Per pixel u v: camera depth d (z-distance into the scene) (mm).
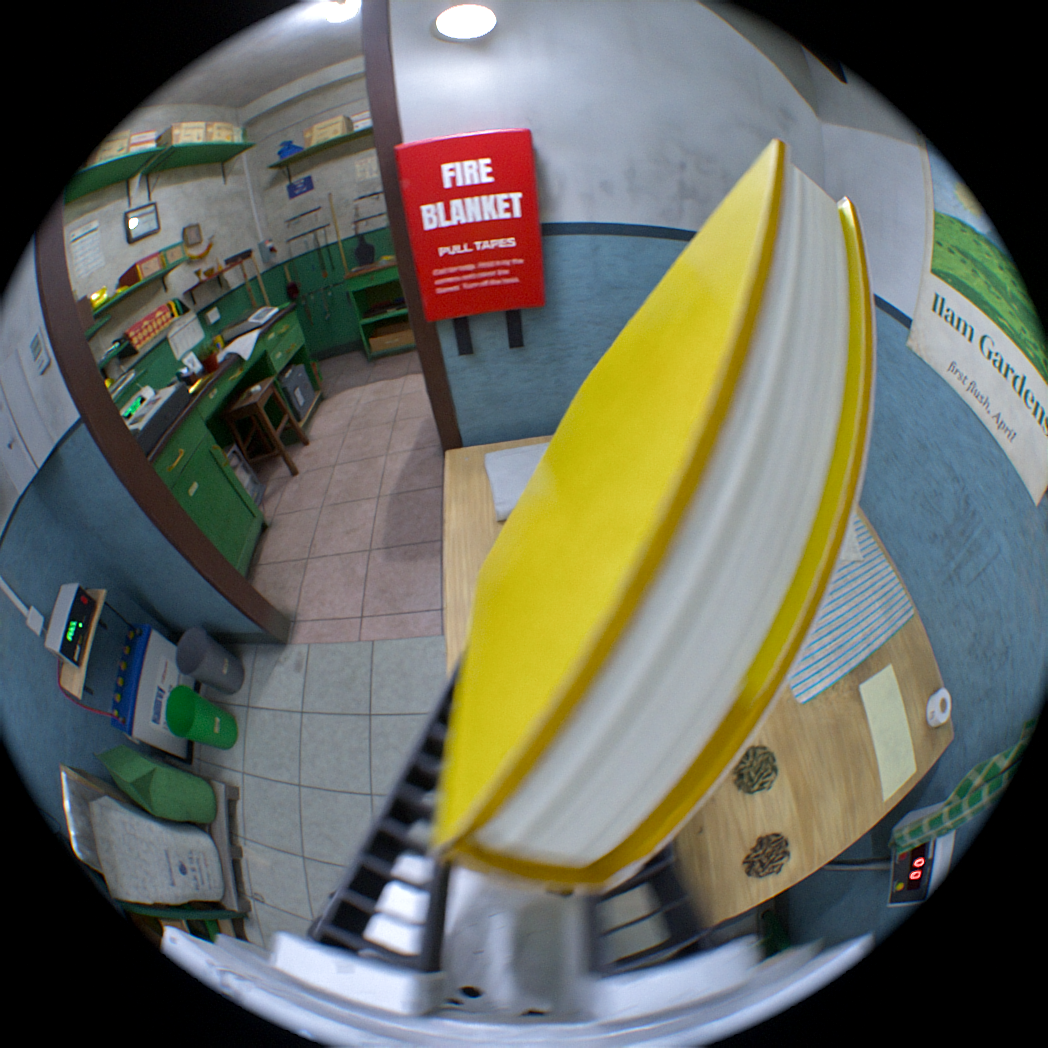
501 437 728
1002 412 125
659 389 54
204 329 1595
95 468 539
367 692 1204
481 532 560
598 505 55
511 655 56
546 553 73
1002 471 147
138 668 829
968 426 212
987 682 137
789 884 174
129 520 706
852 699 311
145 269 793
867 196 213
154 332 1052
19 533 340
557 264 485
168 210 848
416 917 73
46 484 474
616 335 586
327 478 2007
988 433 168
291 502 1908
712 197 381
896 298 285
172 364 1349
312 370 2451
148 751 805
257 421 2037
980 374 154
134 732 672
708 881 217
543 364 619
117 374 918
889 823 241
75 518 626
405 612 1418
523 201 375
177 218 968
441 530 1677
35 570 425
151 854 290
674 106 254
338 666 1273
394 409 2409
